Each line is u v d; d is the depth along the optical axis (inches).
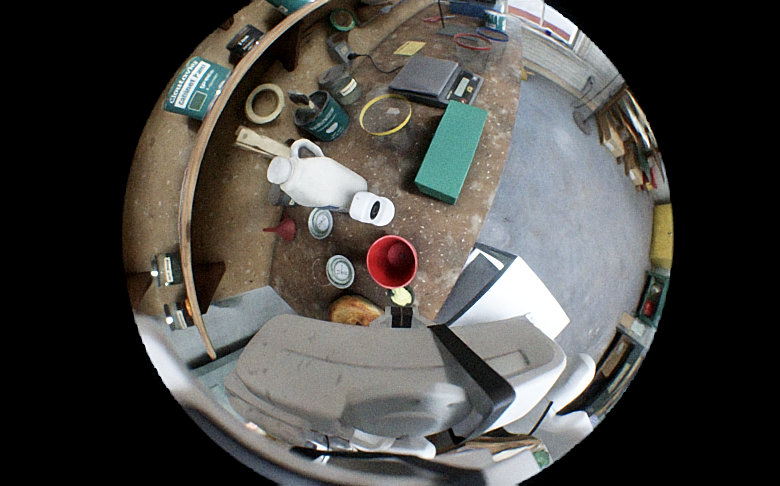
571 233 37.14
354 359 2.84
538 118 37.72
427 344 3.44
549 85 32.29
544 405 4.54
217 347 13.24
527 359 2.35
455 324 20.50
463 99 13.25
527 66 33.28
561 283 38.43
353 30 11.30
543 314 16.78
